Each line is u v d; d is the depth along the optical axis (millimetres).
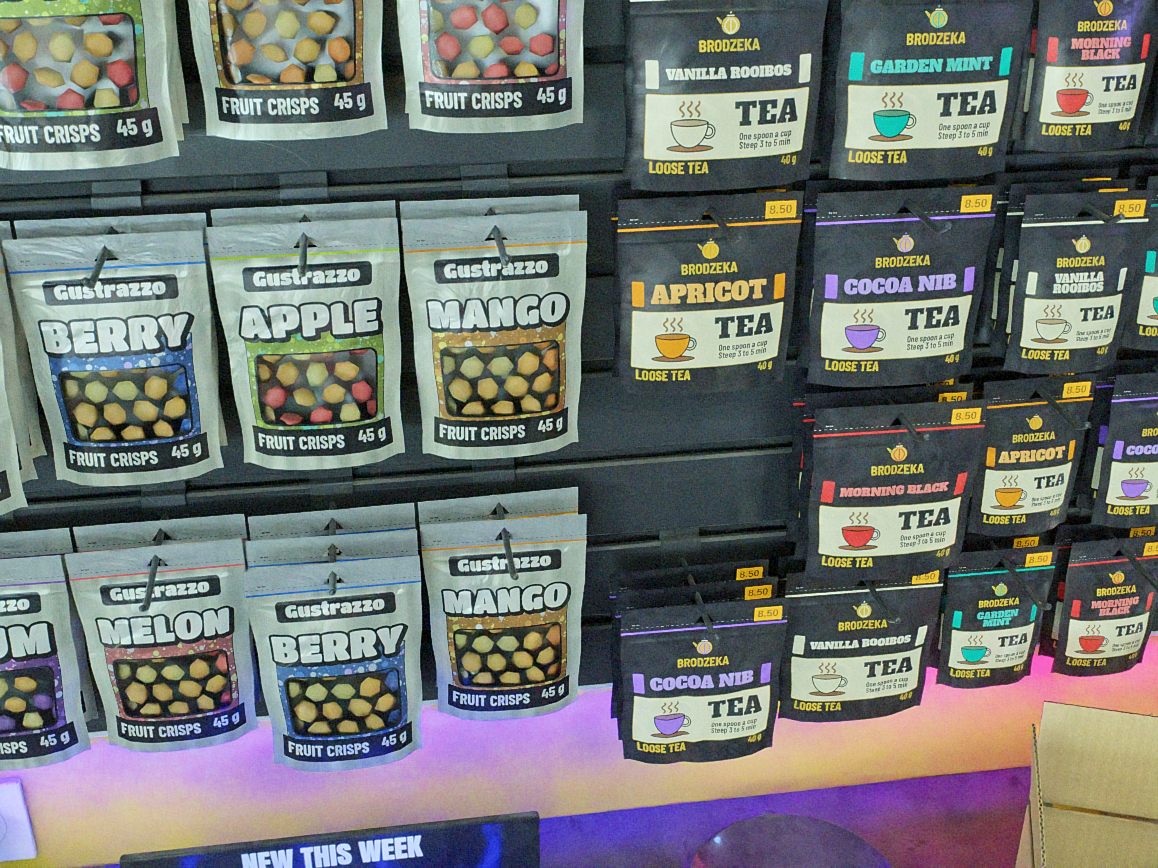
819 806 1280
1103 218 934
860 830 1253
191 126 924
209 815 1213
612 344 1042
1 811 1168
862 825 1258
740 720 1100
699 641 1072
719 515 1126
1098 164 1034
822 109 983
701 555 1141
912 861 1219
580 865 1216
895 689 1153
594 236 1001
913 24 901
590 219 995
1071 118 948
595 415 1068
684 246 961
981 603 1141
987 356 1095
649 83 895
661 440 1086
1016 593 1142
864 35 902
